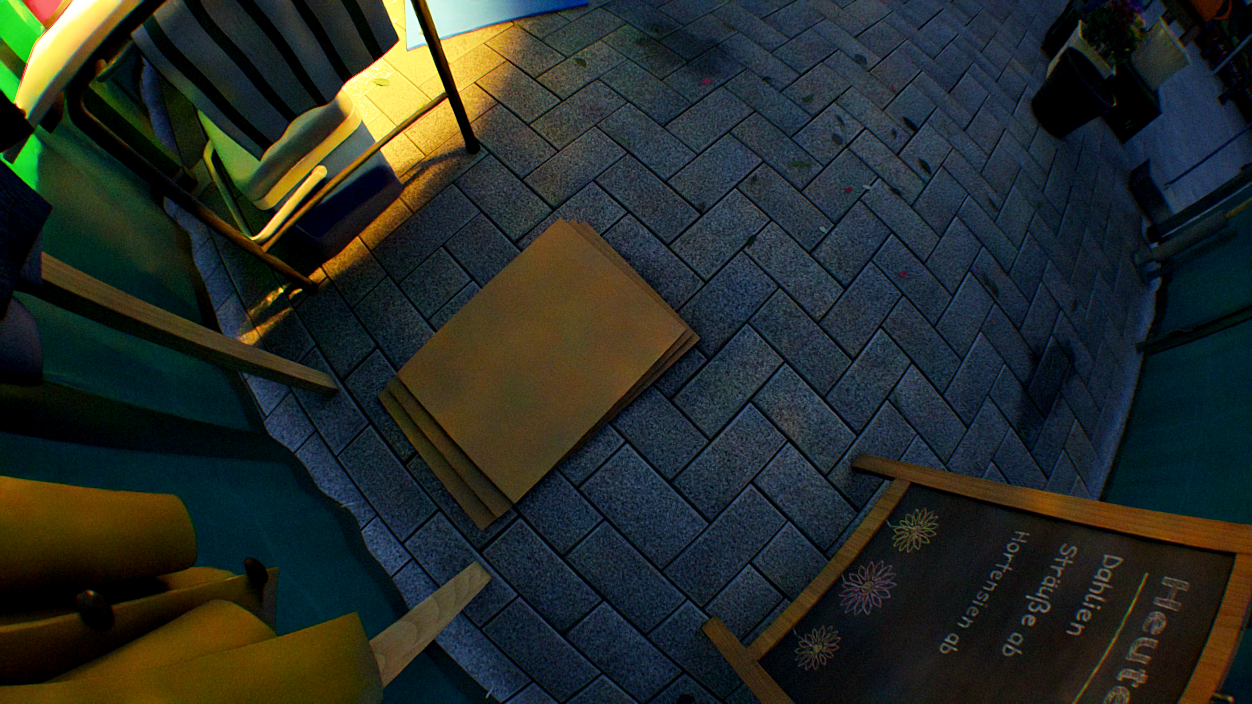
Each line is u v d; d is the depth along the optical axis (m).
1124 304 0.960
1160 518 0.248
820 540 0.818
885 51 1.142
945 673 0.370
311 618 0.472
